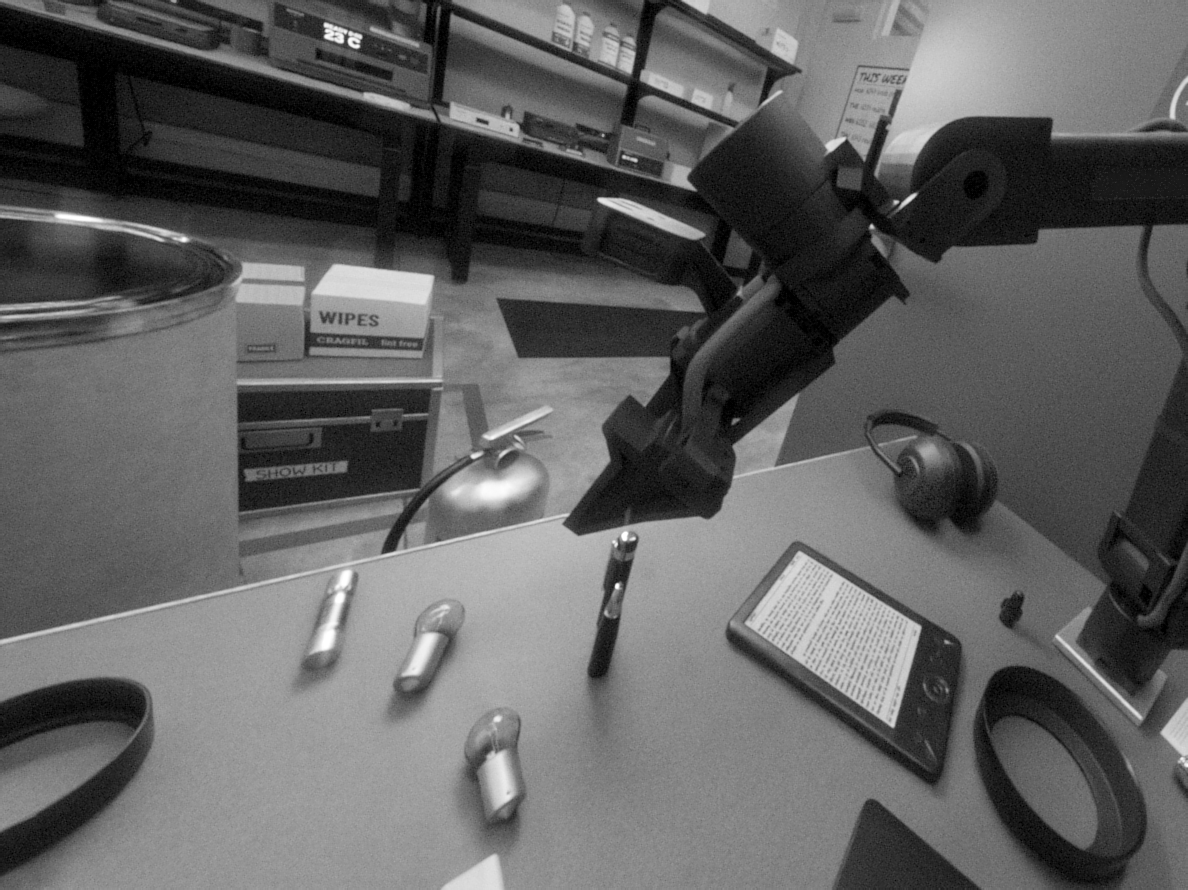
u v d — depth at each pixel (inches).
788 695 12.22
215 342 27.17
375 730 9.04
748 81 144.59
